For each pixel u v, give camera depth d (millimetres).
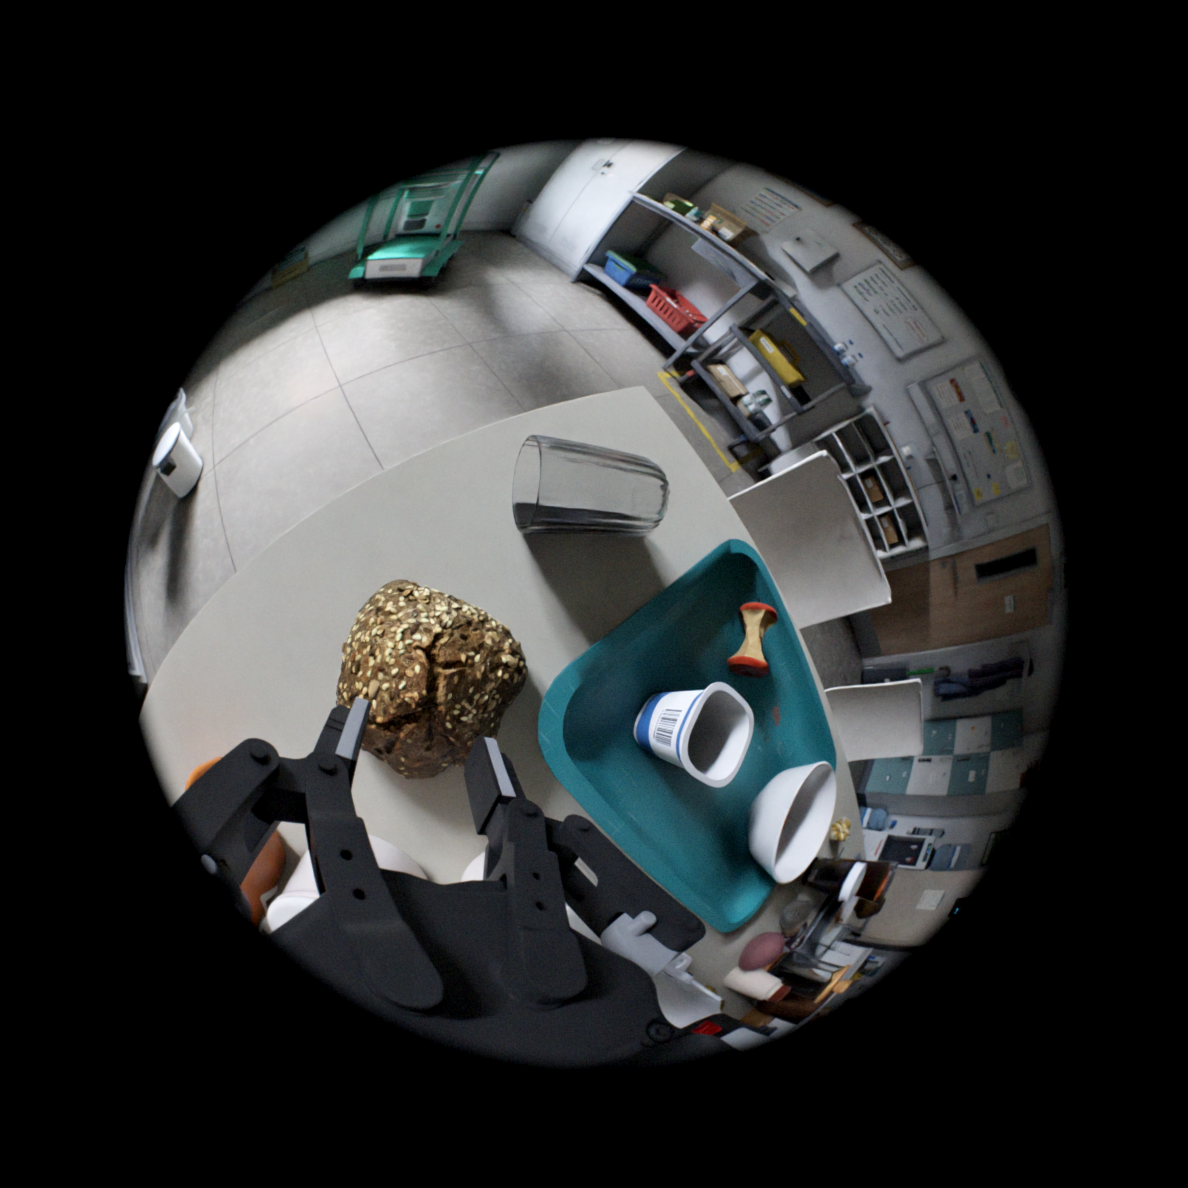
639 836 197
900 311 625
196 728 79
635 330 1617
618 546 259
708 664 277
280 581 137
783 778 255
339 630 154
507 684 175
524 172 649
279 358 591
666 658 256
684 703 196
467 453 212
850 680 2059
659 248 1296
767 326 1289
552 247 1330
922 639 1695
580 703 211
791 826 278
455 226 775
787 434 1782
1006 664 920
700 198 755
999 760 823
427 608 154
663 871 197
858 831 448
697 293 1457
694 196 756
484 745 111
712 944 226
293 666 135
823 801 270
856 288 732
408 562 182
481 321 1087
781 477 531
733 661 269
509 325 1157
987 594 1077
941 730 1636
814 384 1418
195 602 434
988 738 1077
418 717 138
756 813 245
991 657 1144
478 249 1184
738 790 271
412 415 888
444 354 976
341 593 158
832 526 533
